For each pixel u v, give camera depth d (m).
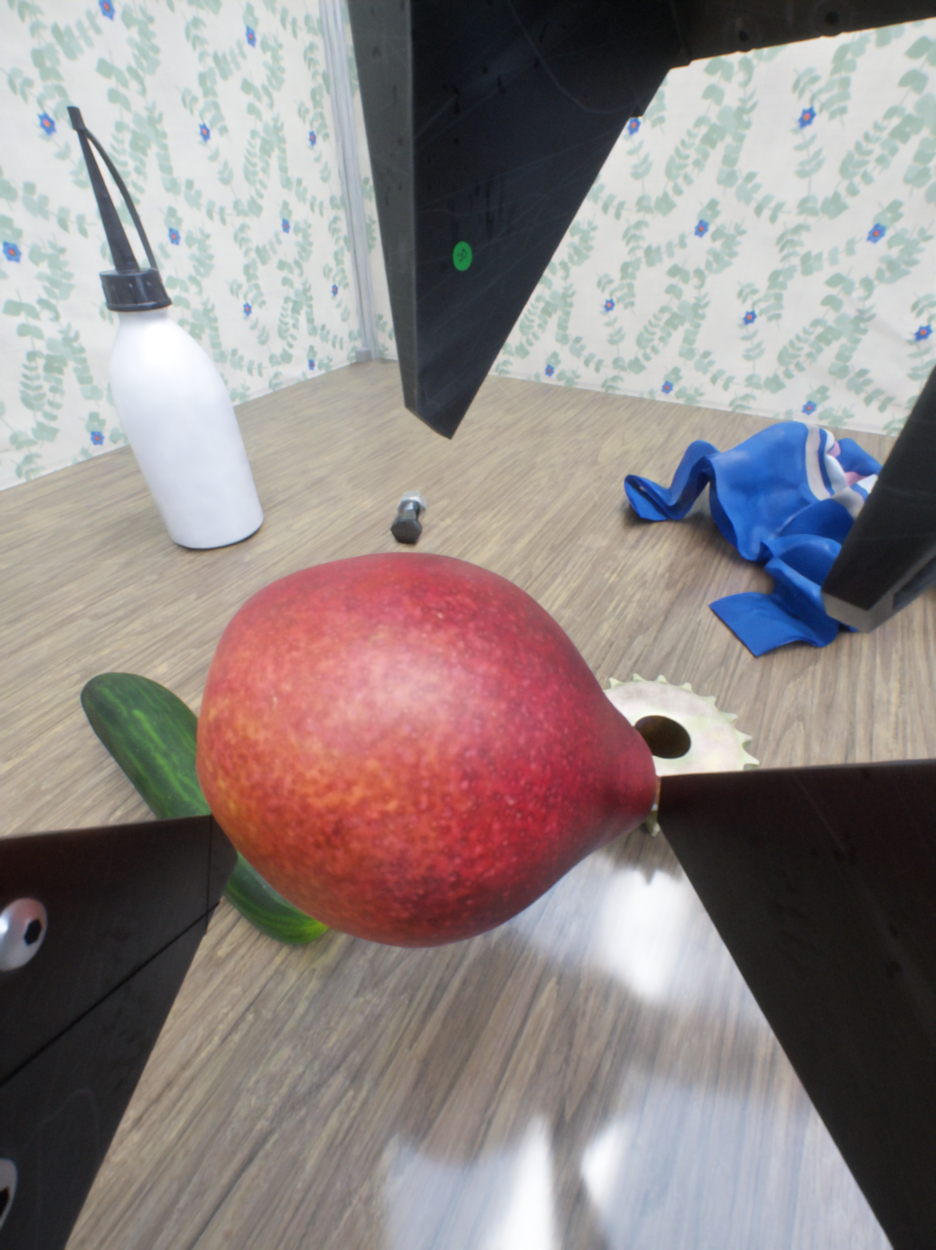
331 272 0.760
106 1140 0.061
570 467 0.538
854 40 0.456
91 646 0.339
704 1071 0.176
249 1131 0.166
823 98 0.483
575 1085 0.173
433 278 0.098
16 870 0.052
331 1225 0.151
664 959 0.201
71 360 0.527
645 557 0.411
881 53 0.453
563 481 0.514
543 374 0.753
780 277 0.566
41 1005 0.054
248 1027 0.186
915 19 0.084
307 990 0.194
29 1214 0.050
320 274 0.745
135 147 0.516
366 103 0.090
